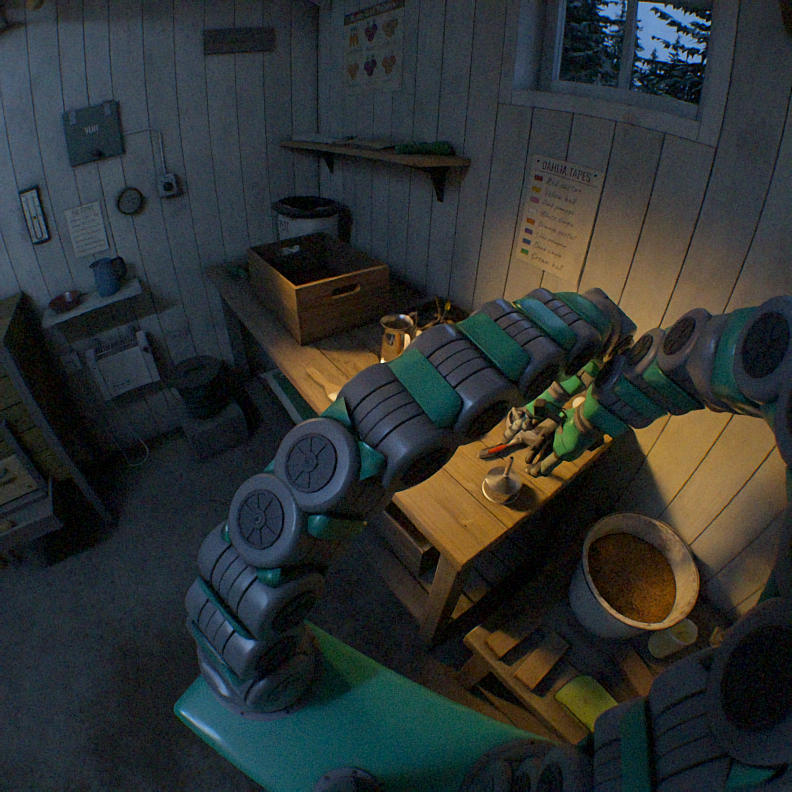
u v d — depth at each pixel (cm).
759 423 67.0
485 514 74.7
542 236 98.6
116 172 121.5
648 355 39.0
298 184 175.0
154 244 148.3
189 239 157.4
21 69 72.8
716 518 81.4
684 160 61.6
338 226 181.6
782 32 32.0
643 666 73.2
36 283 120.8
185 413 186.2
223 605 35.7
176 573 138.6
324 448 35.6
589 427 52.7
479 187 108.7
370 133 136.8
